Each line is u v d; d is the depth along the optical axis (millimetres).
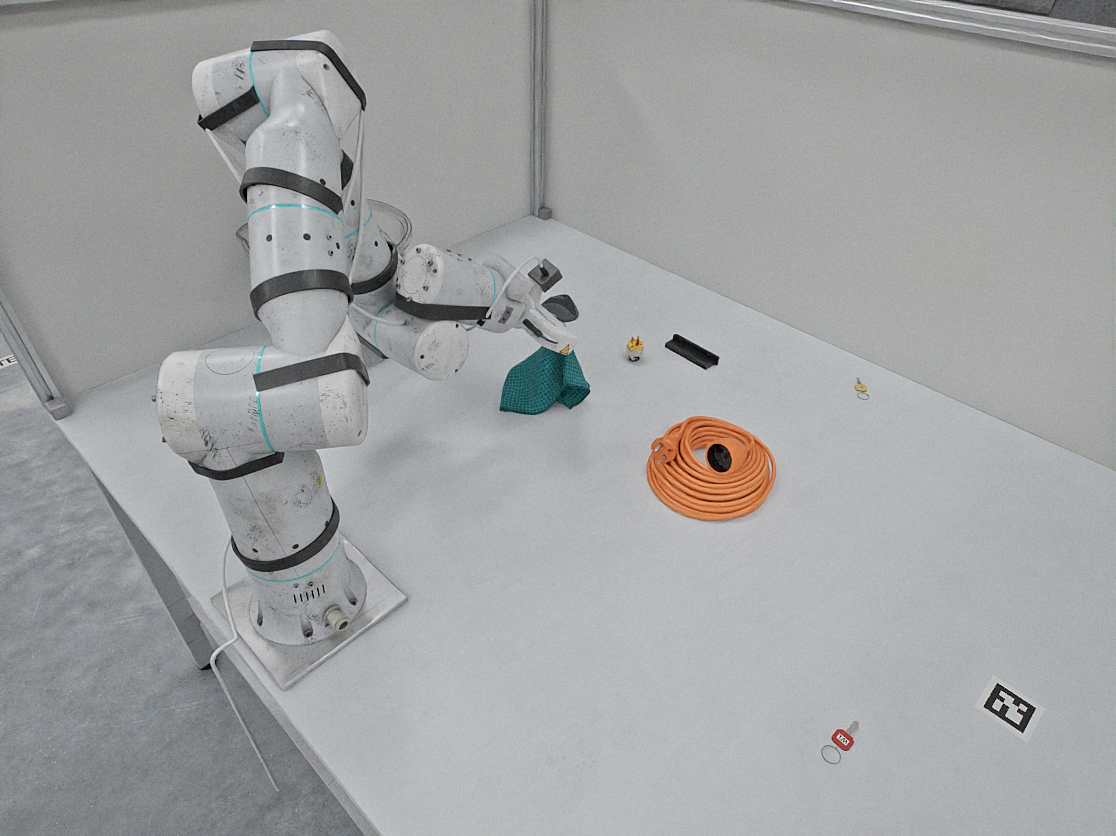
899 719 942
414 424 1352
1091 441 1333
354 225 1009
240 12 1281
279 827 1629
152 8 1185
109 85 1191
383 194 1676
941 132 1270
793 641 1025
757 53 1431
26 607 2039
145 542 1585
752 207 1595
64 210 1227
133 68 1204
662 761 888
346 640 987
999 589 1110
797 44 1371
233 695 1861
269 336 1555
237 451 775
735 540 1164
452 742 896
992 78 1184
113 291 1344
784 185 1518
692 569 1115
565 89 1810
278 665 955
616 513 1199
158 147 1286
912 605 1080
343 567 987
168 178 1321
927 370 1487
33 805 1650
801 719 936
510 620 1033
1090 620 1073
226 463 779
